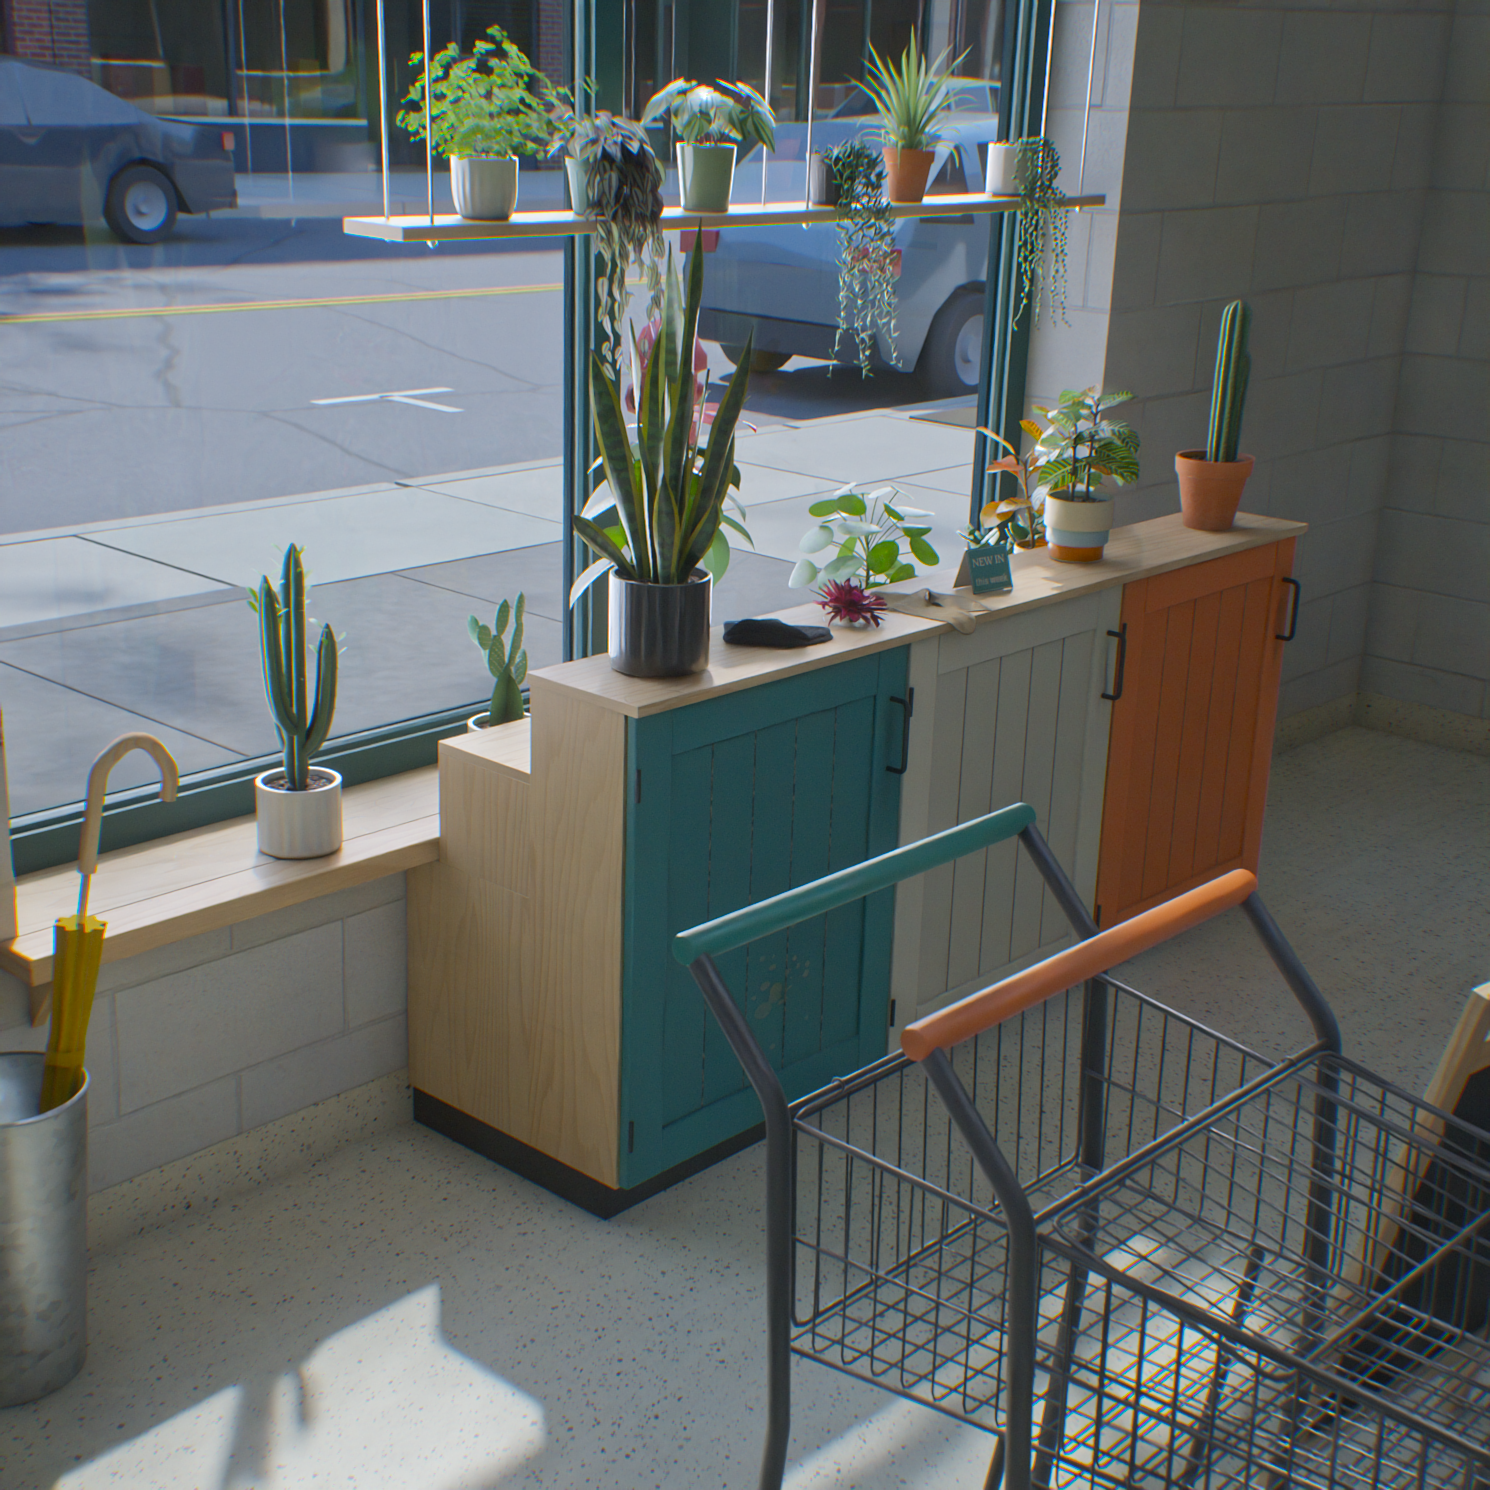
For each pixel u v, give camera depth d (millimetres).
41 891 3155
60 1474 2758
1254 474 5278
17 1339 2853
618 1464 2792
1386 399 5696
